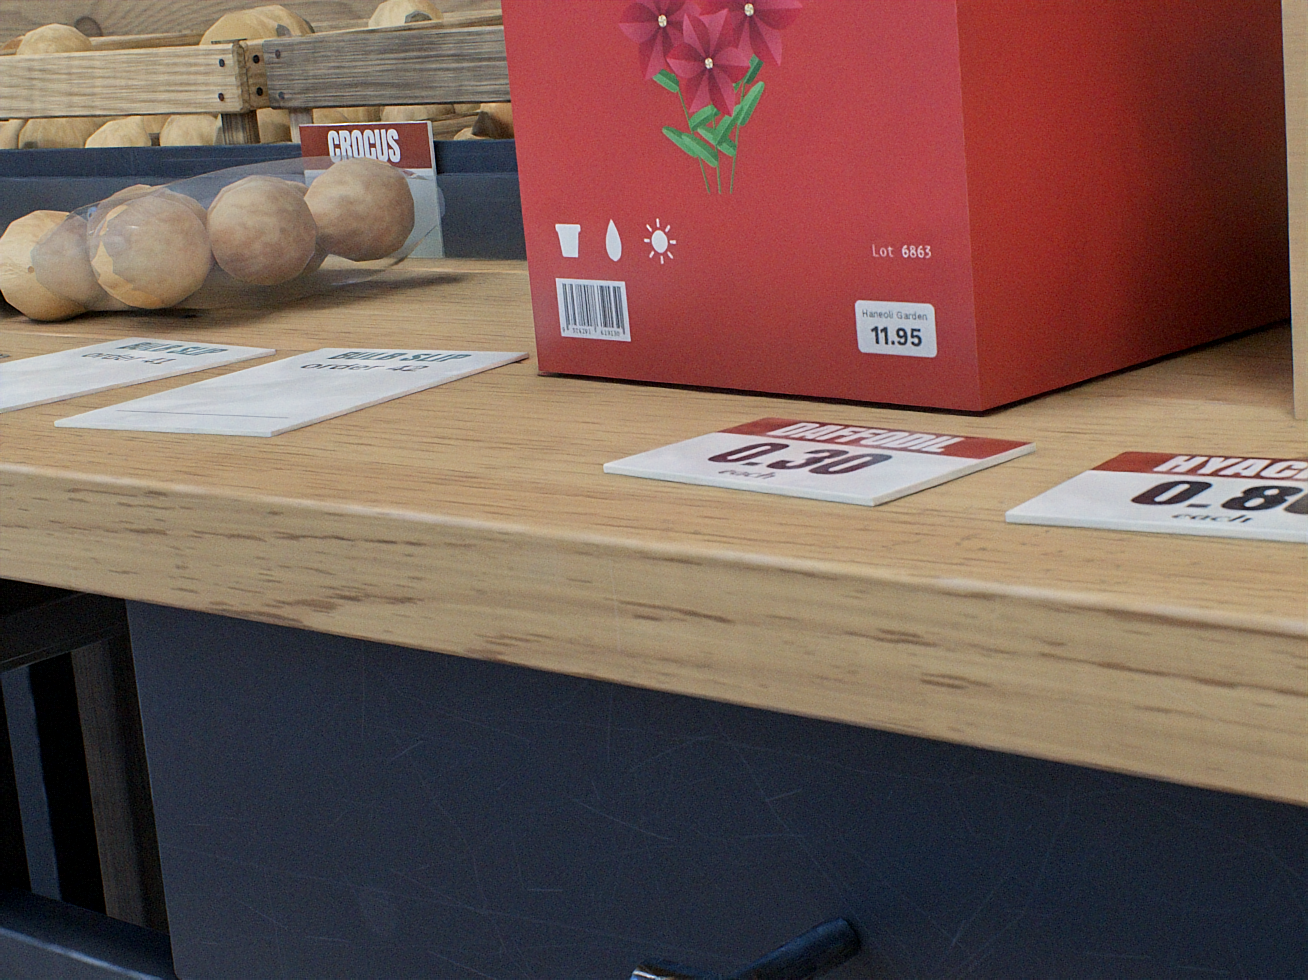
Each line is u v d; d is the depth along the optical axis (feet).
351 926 1.986
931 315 1.755
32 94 3.959
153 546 1.799
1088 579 1.294
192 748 2.079
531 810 1.810
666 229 1.933
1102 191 1.816
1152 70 1.845
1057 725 1.294
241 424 1.957
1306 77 1.583
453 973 1.912
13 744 5.937
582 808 1.773
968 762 1.528
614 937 1.780
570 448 1.766
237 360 2.318
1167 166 1.871
